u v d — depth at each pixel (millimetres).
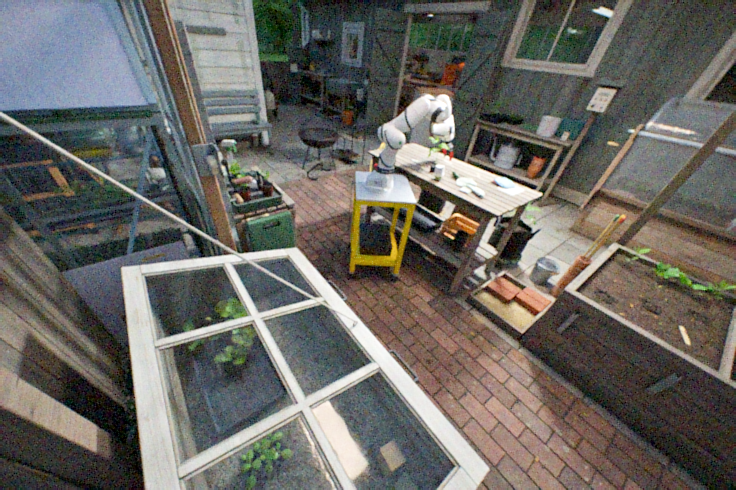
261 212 1488
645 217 1791
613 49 2959
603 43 2997
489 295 2153
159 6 749
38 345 923
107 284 1386
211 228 1331
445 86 6182
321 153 4615
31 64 1010
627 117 3046
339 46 6422
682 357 1203
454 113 4592
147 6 736
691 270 2467
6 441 453
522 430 1427
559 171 3272
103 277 1360
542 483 1255
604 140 3263
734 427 1144
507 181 1966
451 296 2162
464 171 2142
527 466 1303
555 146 3189
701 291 1631
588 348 1509
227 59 3716
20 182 2136
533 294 2116
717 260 2323
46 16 1066
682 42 2591
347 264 2385
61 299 1181
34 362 876
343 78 6691
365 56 5870
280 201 1531
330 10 6246
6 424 437
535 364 1742
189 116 928
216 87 3822
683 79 2657
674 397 1274
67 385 988
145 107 1183
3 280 887
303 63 7255
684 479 1307
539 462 1325
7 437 451
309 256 2428
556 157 3209
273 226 1552
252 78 4013
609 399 1510
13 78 977
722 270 2320
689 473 1328
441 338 1843
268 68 7371
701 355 1257
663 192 1688
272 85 7220
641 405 1395
